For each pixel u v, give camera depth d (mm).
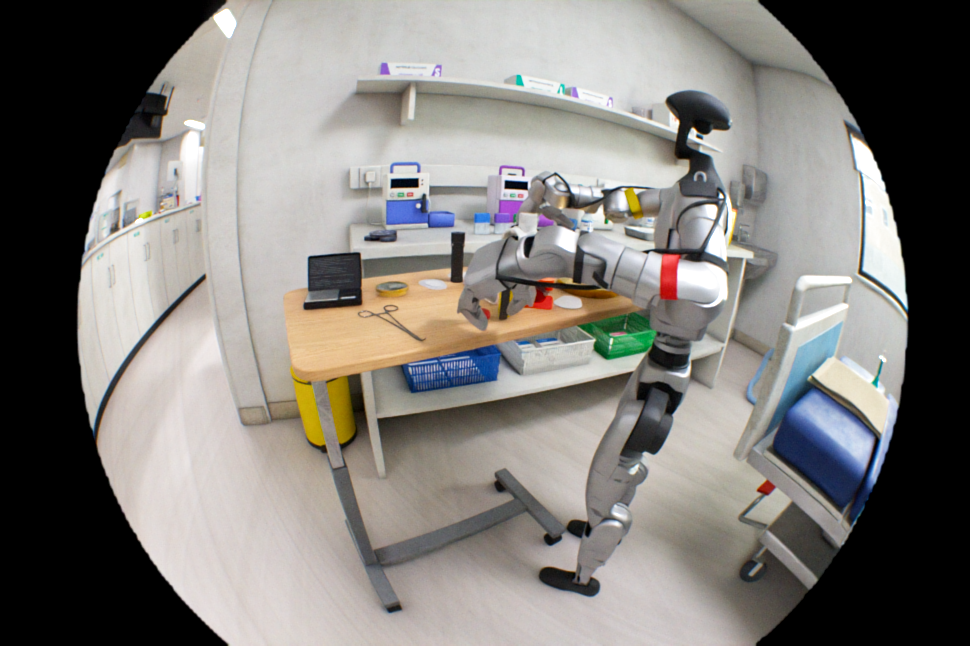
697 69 1741
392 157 1394
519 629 776
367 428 1631
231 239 1211
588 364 1655
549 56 1437
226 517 957
